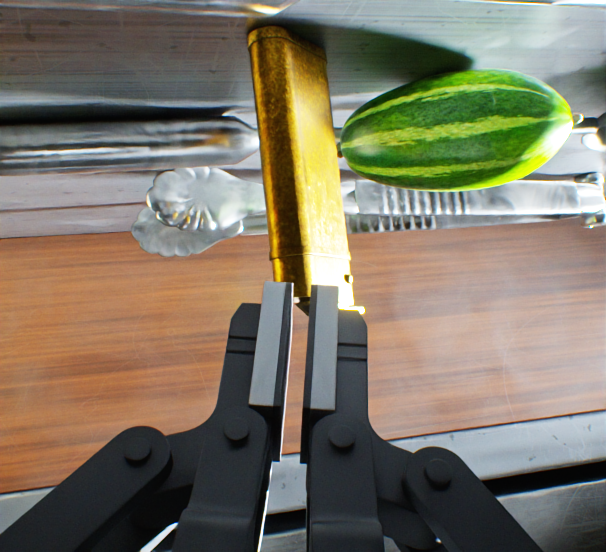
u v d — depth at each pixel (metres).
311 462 0.136
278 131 0.191
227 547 0.119
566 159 0.378
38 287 0.422
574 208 0.403
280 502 0.438
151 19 0.185
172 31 0.192
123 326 0.431
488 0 0.166
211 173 0.317
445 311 0.483
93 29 0.187
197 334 0.441
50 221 0.393
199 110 0.252
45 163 0.240
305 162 0.194
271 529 0.452
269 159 0.191
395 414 0.464
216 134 0.249
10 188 0.322
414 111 0.228
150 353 0.432
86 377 0.422
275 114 0.192
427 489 0.132
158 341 0.435
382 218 0.397
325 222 0.198
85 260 0.431
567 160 0.381
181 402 0.433
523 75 0.228
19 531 0.125
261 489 0.148
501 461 0.477
